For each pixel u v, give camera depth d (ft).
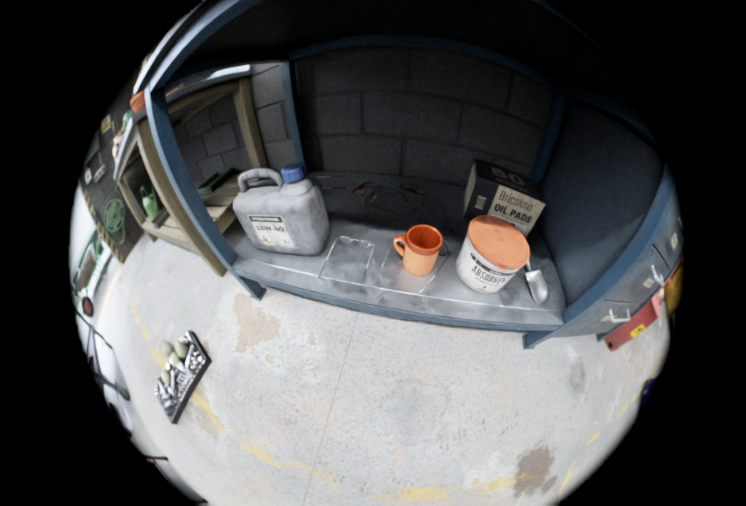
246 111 1.962
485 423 1.219
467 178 2.540
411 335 1.947
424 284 1.532
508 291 1.451
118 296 1.652
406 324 2.032
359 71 1.664
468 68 1.335
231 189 2.672
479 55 1.040
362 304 1.472
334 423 1.330
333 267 1.649
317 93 1.957
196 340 1.618
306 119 2.293
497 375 1.555
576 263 1.272
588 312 0.930
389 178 2.682
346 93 1.947
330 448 1.140
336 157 2.755
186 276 2.372
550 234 1.804
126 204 2.306
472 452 1.015
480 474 0.785
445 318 1.379
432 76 1.562
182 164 0.829
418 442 1.188
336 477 0.905
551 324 1.186
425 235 1.565
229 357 1.645
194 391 1.211
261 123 2.360
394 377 1.657
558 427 0.843
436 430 1.257
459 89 1.601
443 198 2.354
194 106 1.651
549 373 1.404
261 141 2.639
